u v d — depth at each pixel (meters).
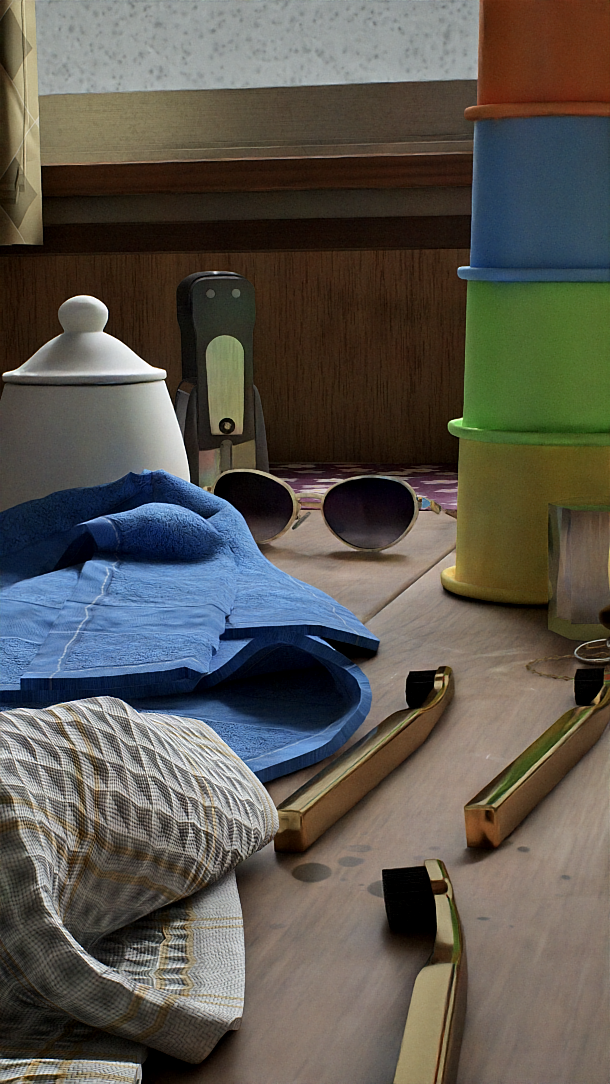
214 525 0.891
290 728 0.602
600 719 0.598
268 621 0.743
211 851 0.430
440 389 1.527
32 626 0.710
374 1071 0.352
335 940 0.423
